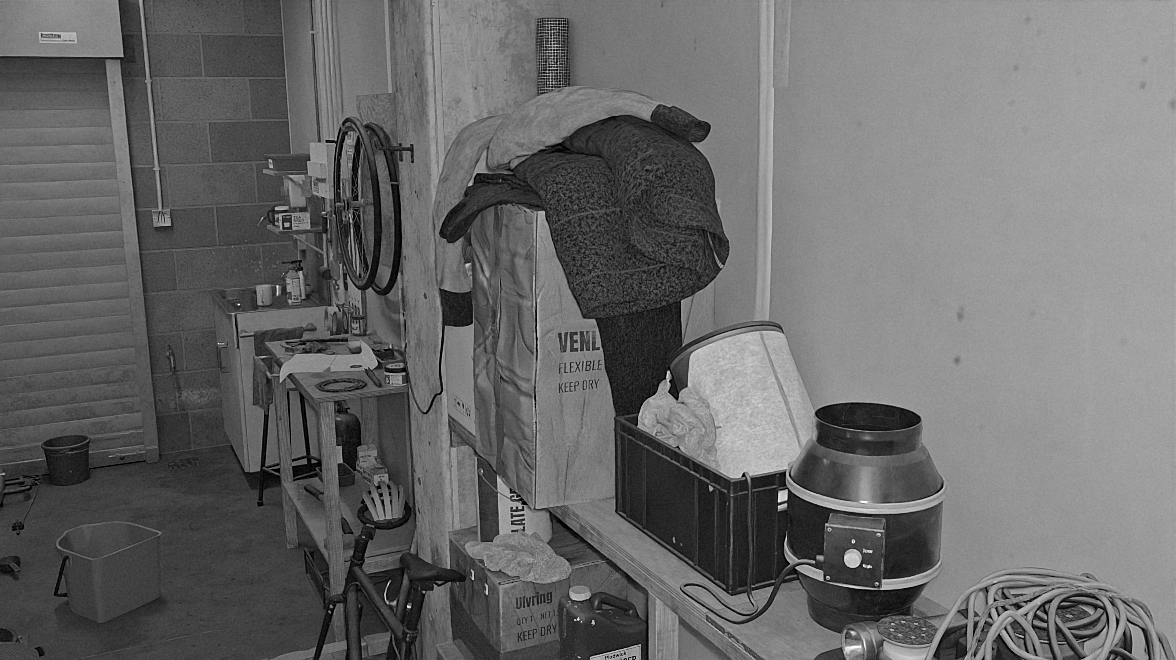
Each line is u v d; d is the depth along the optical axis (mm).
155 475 5524
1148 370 1229
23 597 4140
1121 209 1240
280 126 5836
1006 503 1444
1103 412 1290
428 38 2438
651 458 1795
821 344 1775
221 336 5602
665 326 1907
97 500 5176
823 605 1508
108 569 3894
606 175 1791
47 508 5080
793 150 1791
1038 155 1338
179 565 4413
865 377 1682
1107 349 1276
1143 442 1244
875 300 1643
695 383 1744
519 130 1925
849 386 1720
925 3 1486
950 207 1482
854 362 1703
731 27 1920
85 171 5425
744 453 1671
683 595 1621
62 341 5493
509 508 2476
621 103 1829
